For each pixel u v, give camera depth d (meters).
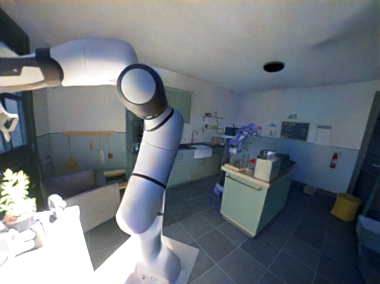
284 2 0.953
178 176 2.947
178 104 2.876
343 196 1.917
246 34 1.489
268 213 1.698
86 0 1.031
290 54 1.755
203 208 2.292
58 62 0.234
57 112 1.945
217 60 2.297
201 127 3.758
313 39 1.329
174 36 1.667
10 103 1.153
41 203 1.402
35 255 0.411
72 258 0.450
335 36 1.209
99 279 0.404
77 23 1.325
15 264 0.375
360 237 1.322
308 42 1.402
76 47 0.247
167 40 1.767
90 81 0.299
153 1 1.091
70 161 2.144
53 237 0.504
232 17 1.239
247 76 2.923
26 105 1.225
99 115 2.336
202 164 3.312
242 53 1.960
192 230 1.774
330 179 2.673
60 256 0.428
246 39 1.590
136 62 0.315
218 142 3.876
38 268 0.372
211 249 1.477
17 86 0.219
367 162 1.992
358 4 0.890
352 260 1.196
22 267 0.369
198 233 1.724
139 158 0.363
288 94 3.363
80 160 2.279
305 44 1.453
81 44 0.250
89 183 1.745
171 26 1.463
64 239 0.508
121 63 0.284
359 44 1.265
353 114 2.274
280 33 1.358
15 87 0.219
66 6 1.078
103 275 0.421
